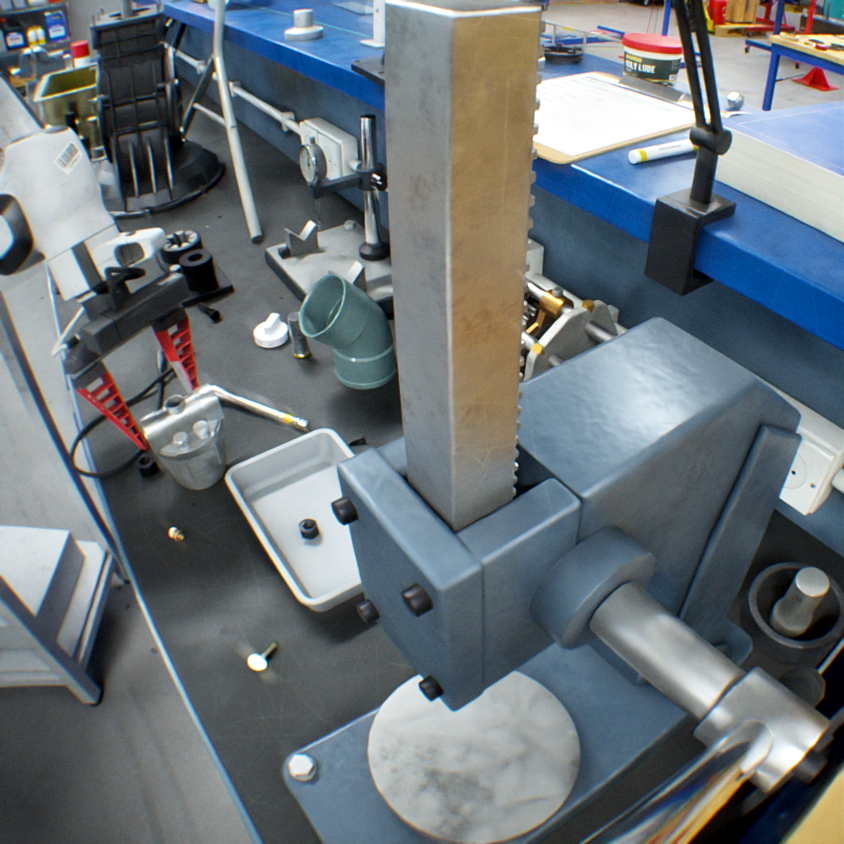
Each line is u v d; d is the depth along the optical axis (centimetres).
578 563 25.9
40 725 107.8
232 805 101.6
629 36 90.6
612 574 25.5
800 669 26.6
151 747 108.1
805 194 54.7
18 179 52.9
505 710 45.5
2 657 105.6
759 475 37.5
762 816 69.4
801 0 708.0
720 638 53.7
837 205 52.4
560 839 41.2
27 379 105.2
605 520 27.3
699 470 32.0
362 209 129.0
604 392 30.6
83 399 77.9
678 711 47.6
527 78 16.7
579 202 63.6
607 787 43.5
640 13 959.5
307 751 42.0
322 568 62.1
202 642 52.8
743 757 18.0
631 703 48.2
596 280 83.9
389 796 38.3
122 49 111.3
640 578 28.0
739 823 88.9
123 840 94.2
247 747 44.9
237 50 162.5
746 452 35.9
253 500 68.2
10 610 90.3
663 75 89.6
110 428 74.3
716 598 46.8
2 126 61.0
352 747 43.0
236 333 93.5
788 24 967.3
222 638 53.6
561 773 41.1
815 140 58.6
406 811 37.5
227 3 144.4
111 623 130.9
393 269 20.5
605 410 29.6
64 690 114.4
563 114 74.6
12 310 233.8
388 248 108.8
